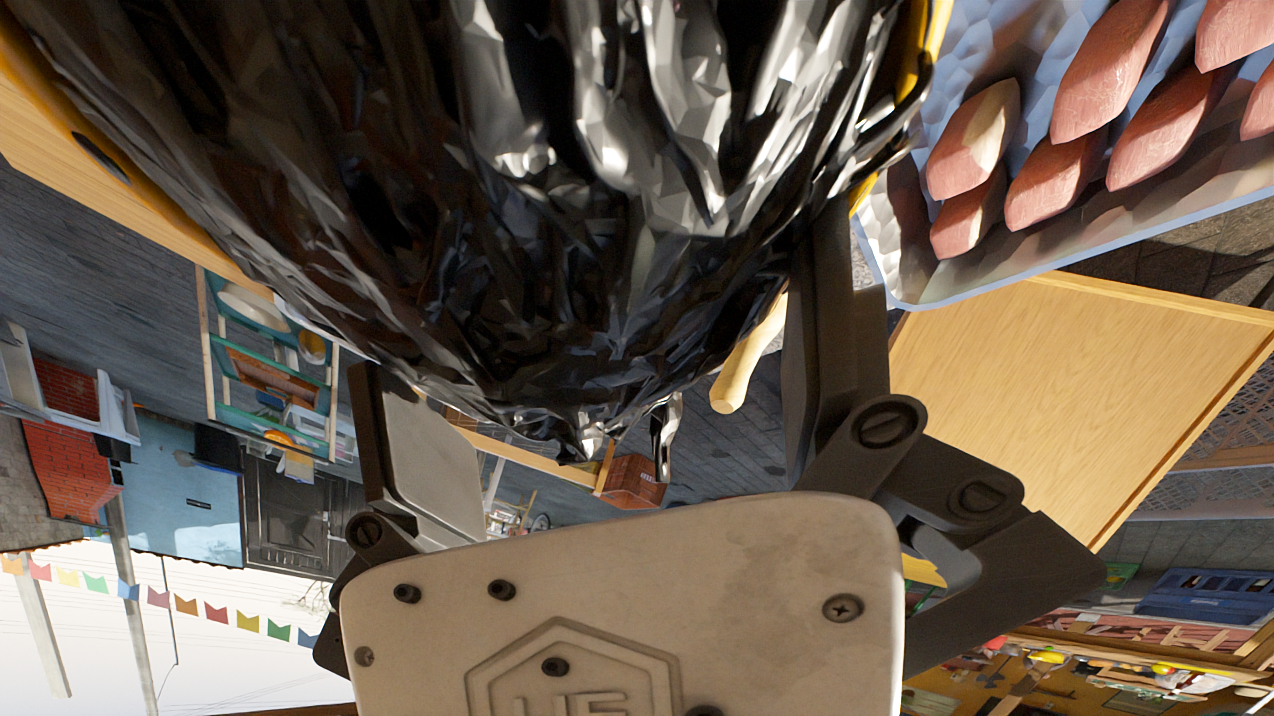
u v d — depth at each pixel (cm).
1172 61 20.0
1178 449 87.5
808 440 7.0
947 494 6.3
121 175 5.3
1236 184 21.7
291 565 732.9
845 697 5.3
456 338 5.8
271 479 658.8
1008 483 5.9
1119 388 86.0
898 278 31.6
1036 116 23.0
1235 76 20.0
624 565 5.6
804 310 5.9
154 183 5.6
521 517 626.9
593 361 6.2
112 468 493.8
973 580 6.6
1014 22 20.0
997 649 288.6
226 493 631.5
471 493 10.4
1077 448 91.0
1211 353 81.8
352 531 8.7
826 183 5.3
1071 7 19.2
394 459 8.1
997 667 650.0
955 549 6.7
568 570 5.9
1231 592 221.0
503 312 5.7
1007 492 5.9
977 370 88.4
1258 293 80.5
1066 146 22.8
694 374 7.3
